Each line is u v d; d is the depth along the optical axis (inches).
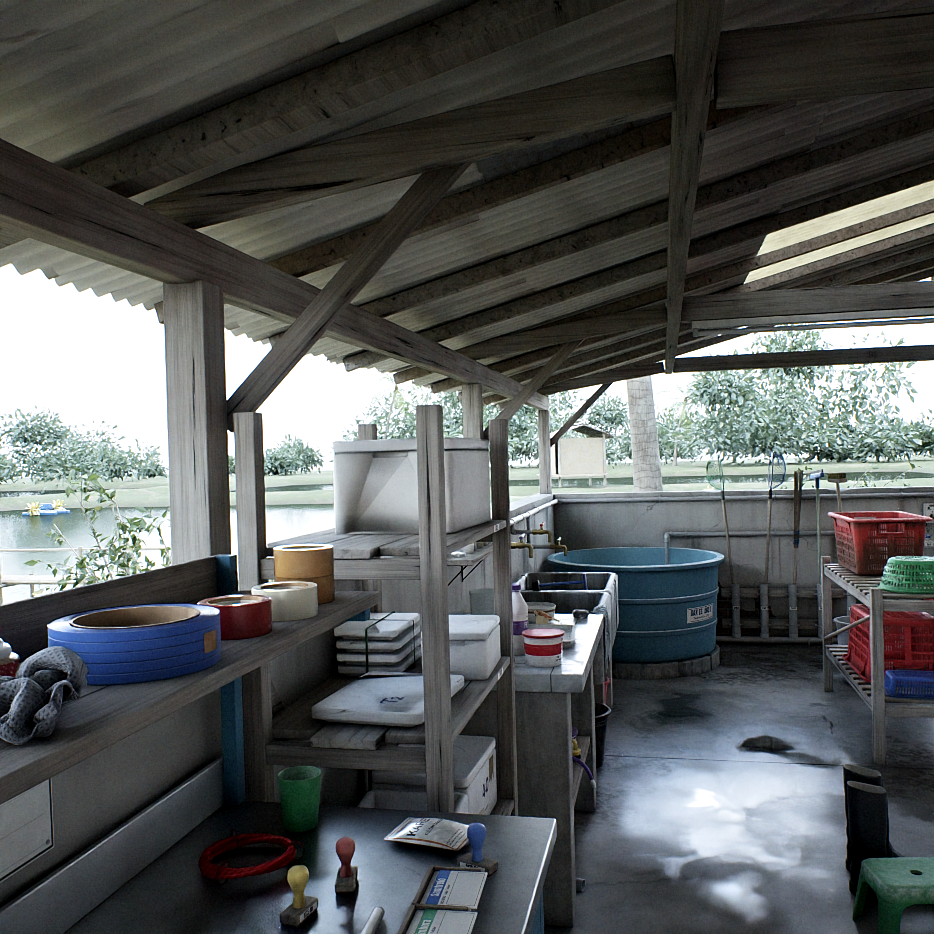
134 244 62.42
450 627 89.22
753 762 168.14
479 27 56.31
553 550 282.14
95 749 32.22
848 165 125.15
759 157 107.73
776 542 271.44
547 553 267.36
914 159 131.75
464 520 84.12
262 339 125.55
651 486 389.67
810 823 139.97
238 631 48.55
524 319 168.29
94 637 39.08
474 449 89.49
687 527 276.94
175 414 70.76
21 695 31.81
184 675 40.59
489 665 87.51
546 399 286.19
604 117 64.44
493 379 194.37
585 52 67.86
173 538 70.98
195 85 57.83
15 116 54.62
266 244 89.71
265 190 70.08
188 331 70.41
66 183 55.34
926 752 170.70
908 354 263.82
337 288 71.30
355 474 82.50
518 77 68.90
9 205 50.35
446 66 58.81
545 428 285.89
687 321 169.73
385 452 82.49
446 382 211.39
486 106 66.24
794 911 113.41
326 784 90.47
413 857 57.07
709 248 140.35
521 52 65.54
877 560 209.13
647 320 170.69
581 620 145.58
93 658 39.11
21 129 57.16
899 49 60.02
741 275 186.01
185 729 64.18
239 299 78.29
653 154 95.96
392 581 114.23
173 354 70.71
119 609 45.24
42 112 56.31
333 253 91.88
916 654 177.47
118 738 33.59
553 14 56.11
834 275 219.56
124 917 50.39
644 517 279.66
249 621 48.83
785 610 271.21
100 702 36.29
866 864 109.16
